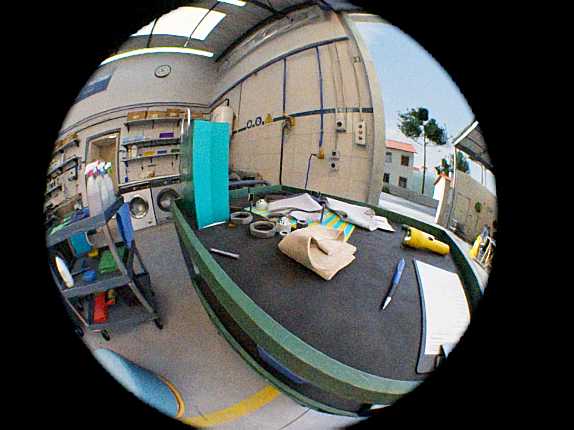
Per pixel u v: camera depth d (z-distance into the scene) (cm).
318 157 112.6
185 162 27.9
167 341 47.1
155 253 133.9
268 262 19.4
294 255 18.3
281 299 13.3
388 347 5.2
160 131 196.9
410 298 9.6
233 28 82.0
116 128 115.4
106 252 42.7
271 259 20.1
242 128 184.0
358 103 74.0
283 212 36.3
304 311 11.7
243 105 171.3
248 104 163.3
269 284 15.4
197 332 62.5
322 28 42.7
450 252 14.3
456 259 10.3
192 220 31.1
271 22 67.6
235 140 202.5
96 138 86.3
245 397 24.3
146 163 199.3
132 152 153.6
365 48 33.7
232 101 188.8
